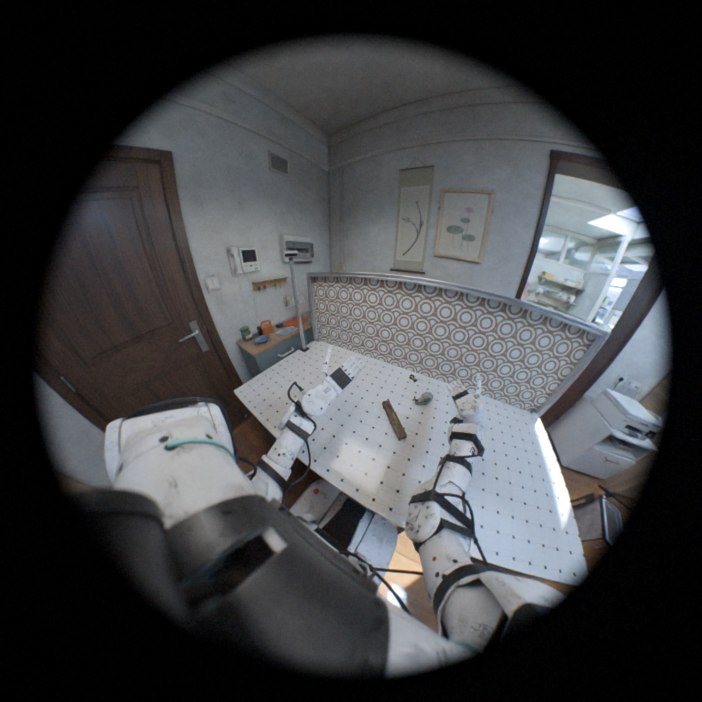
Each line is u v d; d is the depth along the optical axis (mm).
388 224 1132
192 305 696
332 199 1235
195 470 64
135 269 376
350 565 62
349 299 903
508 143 361
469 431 342
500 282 876
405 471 435
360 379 847
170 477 51
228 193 590
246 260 880
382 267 1379
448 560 110
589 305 1185
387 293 760
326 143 872
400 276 654
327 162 1006
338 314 1007
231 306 927
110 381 365
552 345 408
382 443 530
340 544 265
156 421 103
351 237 1374
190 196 440
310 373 885
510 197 553
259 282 1042
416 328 767
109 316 327
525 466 360
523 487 304
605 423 428
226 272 812
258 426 1251
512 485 323
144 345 506
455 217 829
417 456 477
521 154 359
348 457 485
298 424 384
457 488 246
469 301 561
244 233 800
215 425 149
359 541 425
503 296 451
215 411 160
